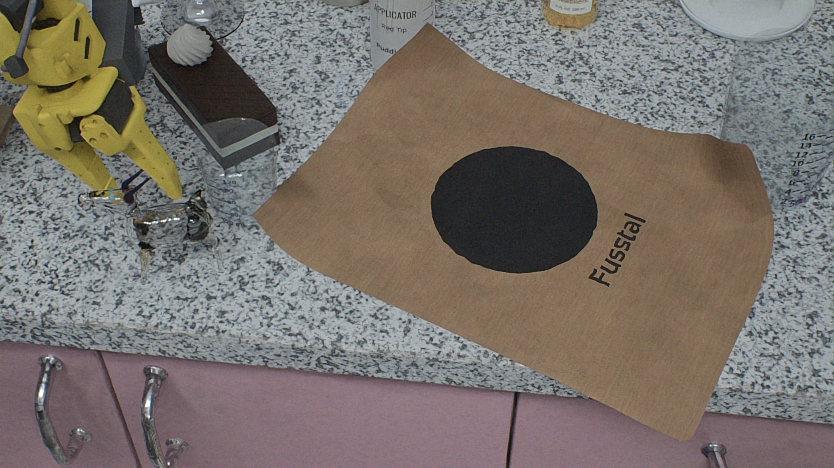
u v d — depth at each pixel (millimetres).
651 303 849
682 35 1039
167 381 922
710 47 1029
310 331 832
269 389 914
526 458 950
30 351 910
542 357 817
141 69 990
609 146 949
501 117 970
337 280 860
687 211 905
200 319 838
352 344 825
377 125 962
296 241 877
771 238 864
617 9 1061
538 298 851
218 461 1014
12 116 957
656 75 1005
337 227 893
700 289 857
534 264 871
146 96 984
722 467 890
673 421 791
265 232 890
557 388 831
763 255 866
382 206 906
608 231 892
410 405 909
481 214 902
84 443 996
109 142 751
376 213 902
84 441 996
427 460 971
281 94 987
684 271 867
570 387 804
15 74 700
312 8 1059
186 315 840
